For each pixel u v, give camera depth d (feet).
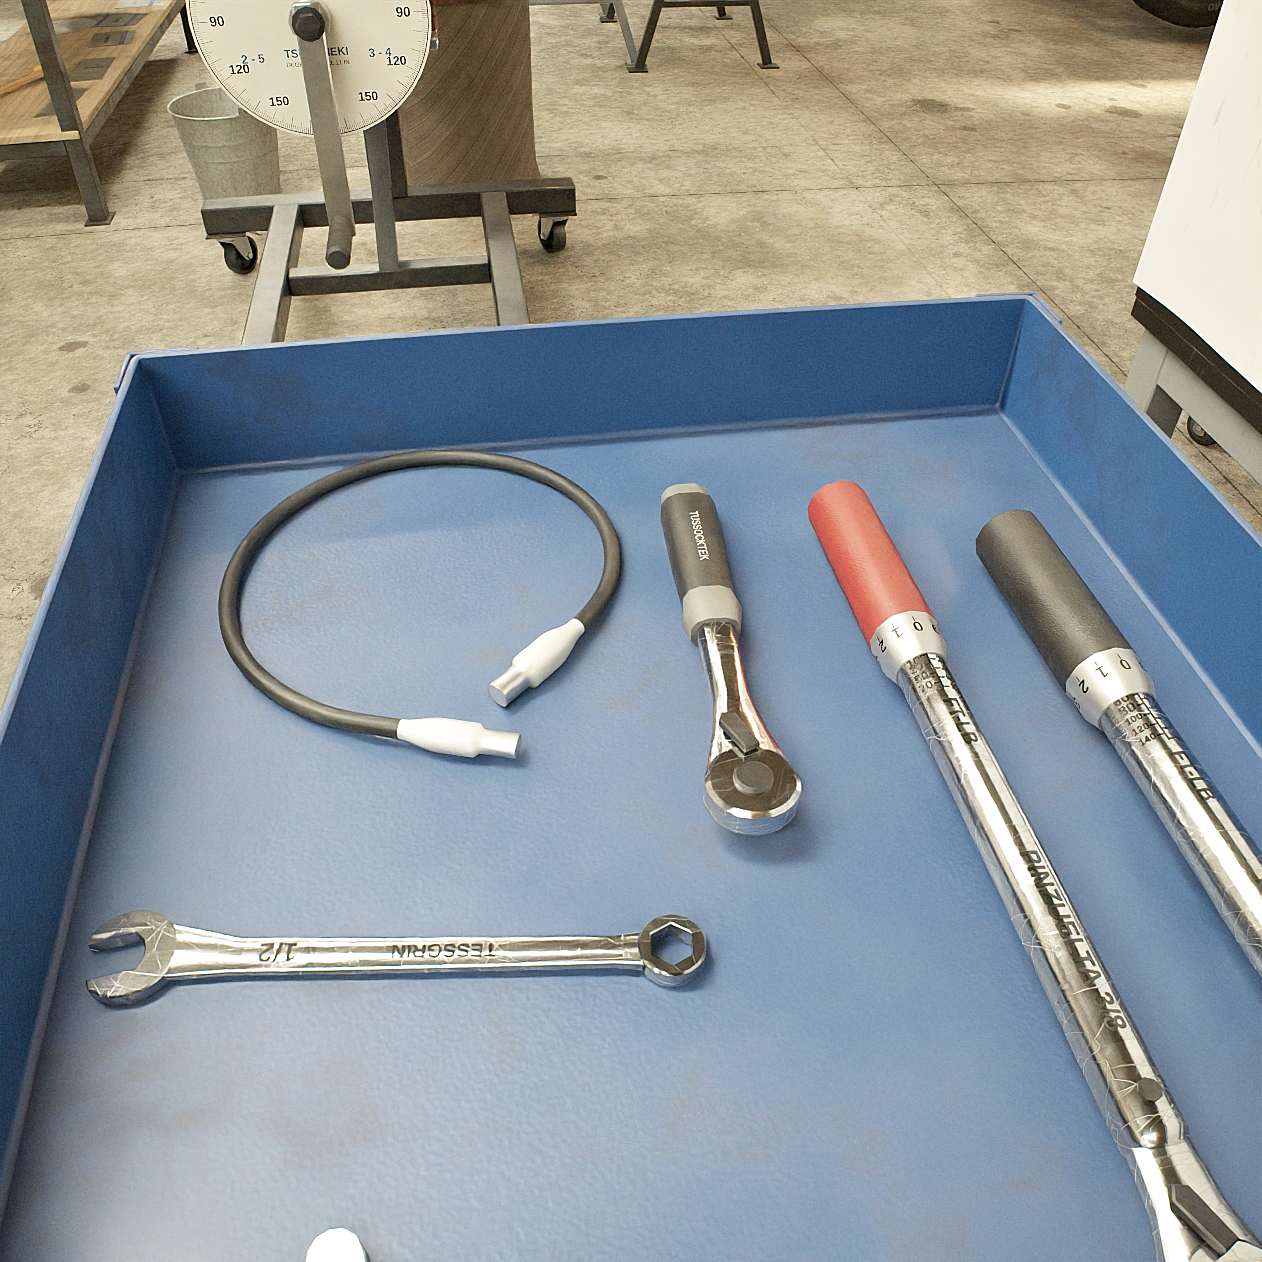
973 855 1.218
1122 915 1.160
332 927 1.141
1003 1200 0.941
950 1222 0.927
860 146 10.552
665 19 14.253
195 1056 1.032
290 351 1.650
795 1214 0.933
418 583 1.559
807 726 1.362
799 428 1.876
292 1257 0.900
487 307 7.845
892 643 1.362
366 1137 0.978
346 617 1.503
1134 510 1.560
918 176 9.962
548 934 1.139
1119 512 1.599
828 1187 0.950
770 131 10.842
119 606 1.428
